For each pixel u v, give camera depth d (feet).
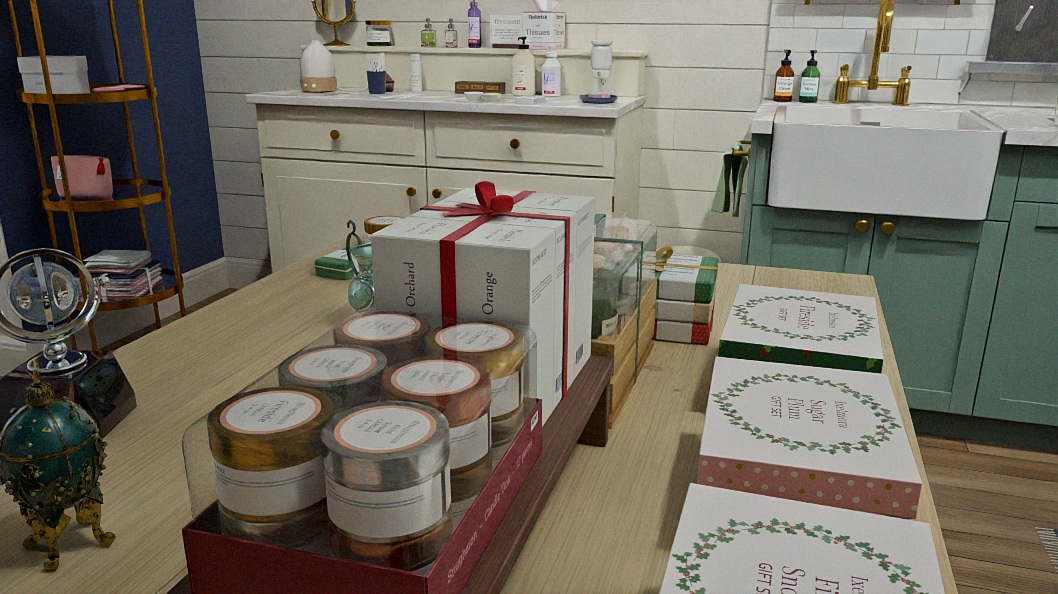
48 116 9.049
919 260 7.455
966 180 7.007
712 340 3.428
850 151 7.200
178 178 11.080
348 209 9.558
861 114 8.525
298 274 4.261
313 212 9.707
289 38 10.783
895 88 8.820
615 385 2.671
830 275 4.297
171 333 3.468
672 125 9.699
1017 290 7.270
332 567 1.377
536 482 1.854
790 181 7.428
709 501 1.785
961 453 7.724
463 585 1.506
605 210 8.680
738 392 2.303
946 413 7.973
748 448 2.005
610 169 8.530
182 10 10.837
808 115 8.676
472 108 8.641
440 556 1.378
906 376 7.807
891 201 7.234
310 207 9.698
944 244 7.353
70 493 1.961
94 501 2.042
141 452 2.529
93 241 9.815
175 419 2.736
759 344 2.647
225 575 1.452
